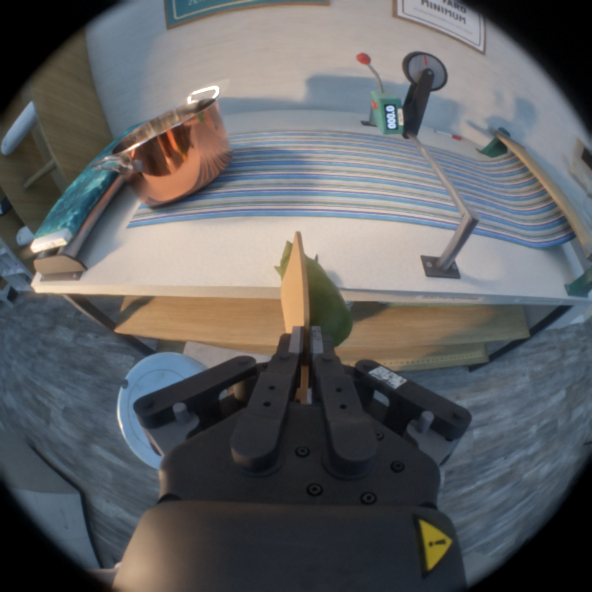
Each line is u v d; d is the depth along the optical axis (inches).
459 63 14.94
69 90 12.57
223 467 2.12
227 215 16.06
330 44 18.27
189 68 20.79
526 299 12.42
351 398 3.00
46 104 9.75
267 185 17.65
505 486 24.82
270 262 13.90
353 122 25.23
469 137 26.21
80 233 14.53
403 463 2.09
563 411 28.69
